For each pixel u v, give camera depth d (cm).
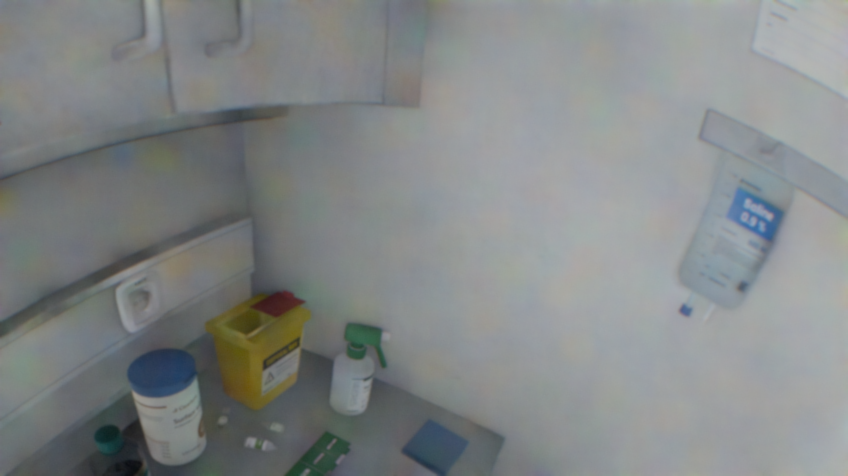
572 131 34.9
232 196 73.3
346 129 55.0
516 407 67.3
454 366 71.5
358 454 71.6
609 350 49.4
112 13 15.4
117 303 60.6
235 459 72.6
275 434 75.9
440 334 69.4
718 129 21.1
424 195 55.0
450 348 69.8
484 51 34.7
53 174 46.3
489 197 48.7
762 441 35.9
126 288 59.1
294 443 74.2
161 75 20.1
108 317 60.7
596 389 54.3
